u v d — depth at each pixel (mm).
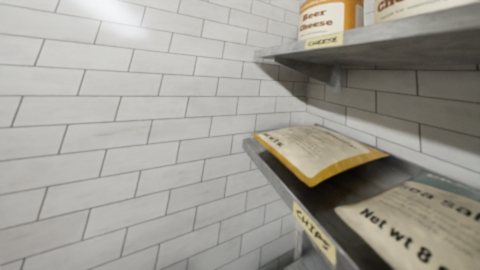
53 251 285
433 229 150
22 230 272
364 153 313
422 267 127
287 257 503
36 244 277
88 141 320
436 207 173
